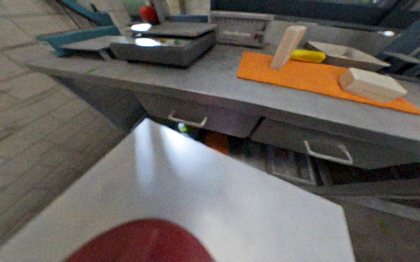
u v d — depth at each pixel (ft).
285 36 0.788
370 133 0.585
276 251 0.306
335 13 1.494
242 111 0.821
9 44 1.123
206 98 0.772
